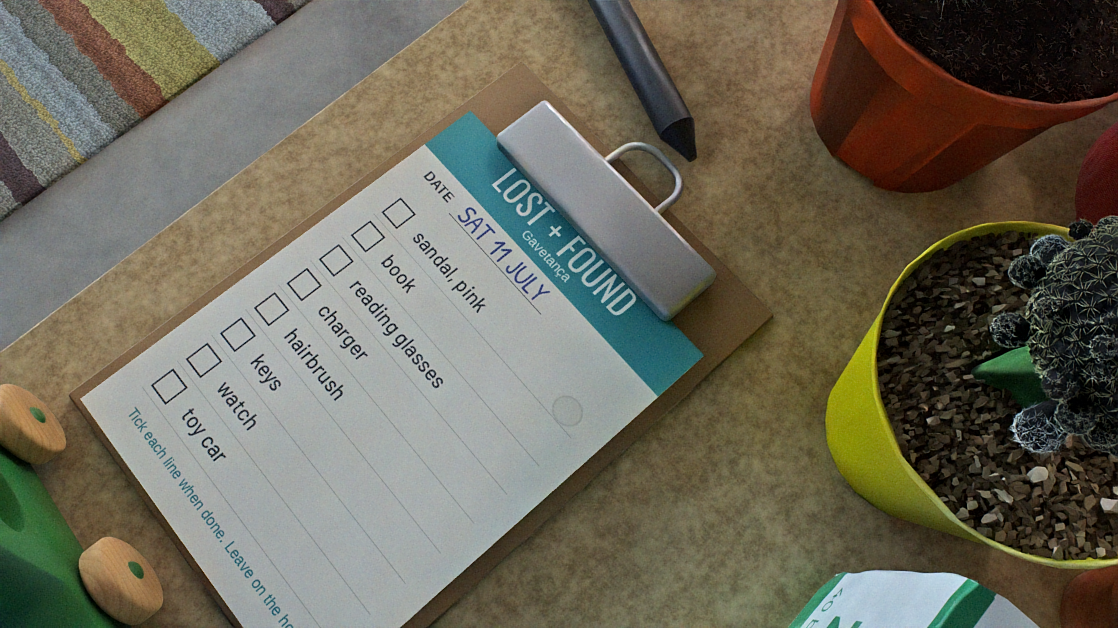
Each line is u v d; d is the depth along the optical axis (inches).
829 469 12.49
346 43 36.71
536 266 13.16
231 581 11.60
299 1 37.12
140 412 12.32
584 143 13.49
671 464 12.46
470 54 14.64
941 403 9.23
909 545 12.16
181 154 34.86
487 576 11.91
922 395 9.28
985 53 10.47
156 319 13.01
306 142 14.03
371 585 11.62
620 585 11.91
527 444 12.28
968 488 8.99
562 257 13.22
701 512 12.25
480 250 13.23
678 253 12.92
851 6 11.18
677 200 13.83
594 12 14.60
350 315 12.85
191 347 12.64
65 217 33.86
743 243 13.61
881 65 11.03
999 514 8.86
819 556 12.09
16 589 10.08
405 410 12.40
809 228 13.72
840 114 13.08
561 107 14.18
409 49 14.65
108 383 12.44
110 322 12.98
